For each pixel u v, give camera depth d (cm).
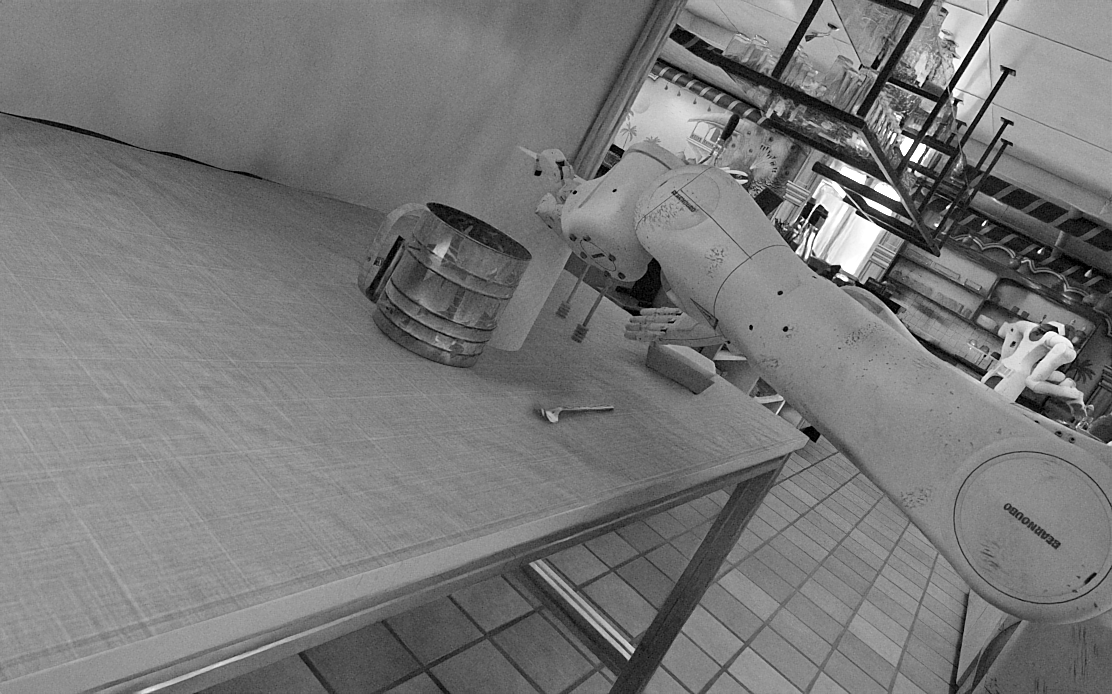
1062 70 336.0
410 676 146.2
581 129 161.2
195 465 45.6
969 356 803.4
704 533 279.9
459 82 128.7
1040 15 297.3
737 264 51.0
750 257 51.0
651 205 55.7
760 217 53.0
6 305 50.5
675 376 124.5
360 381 67.0
